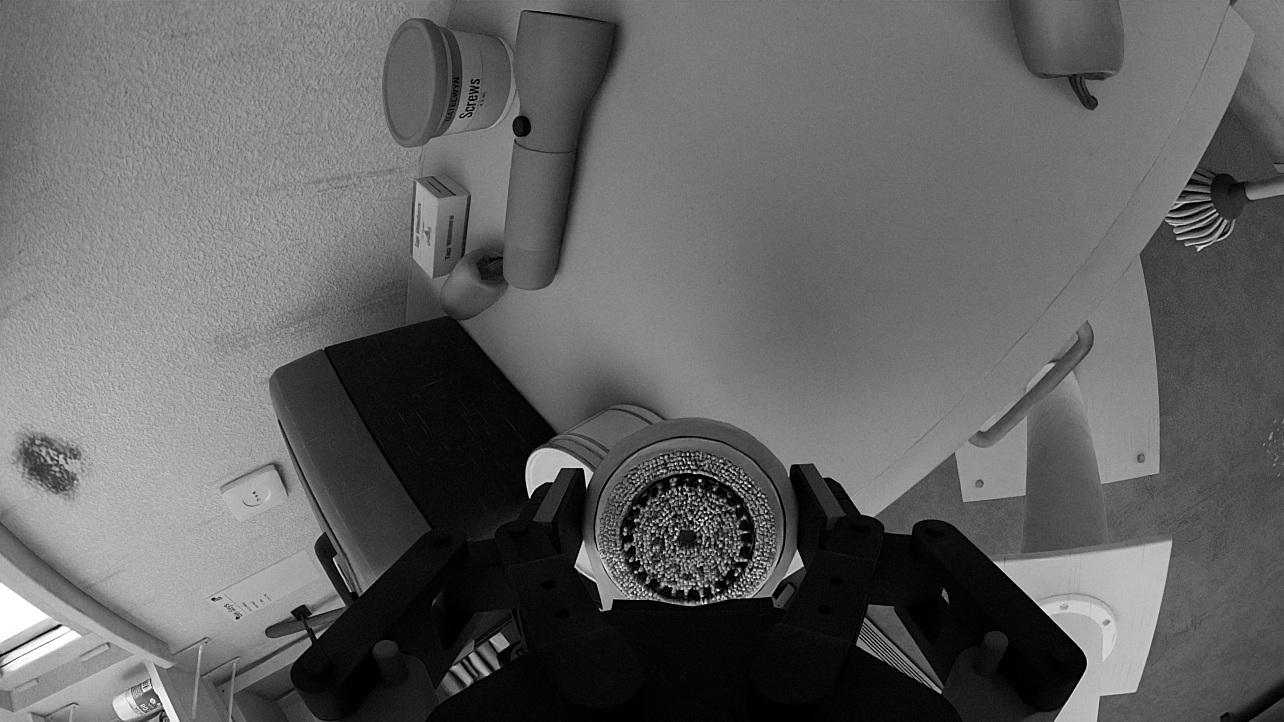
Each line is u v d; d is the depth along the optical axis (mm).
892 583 97
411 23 222
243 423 408
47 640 237
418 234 360
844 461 215
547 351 341
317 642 65
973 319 157
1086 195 113
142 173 192
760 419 240
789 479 136
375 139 336
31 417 172
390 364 352
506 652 558
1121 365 646
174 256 251
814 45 159
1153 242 543
